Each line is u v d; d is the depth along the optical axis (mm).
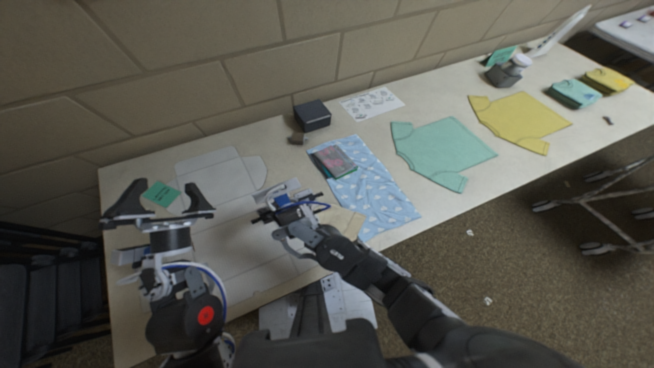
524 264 1241
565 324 1103
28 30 372
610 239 1313
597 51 1710
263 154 733
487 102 856
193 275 303
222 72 590
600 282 1198
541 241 1304
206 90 622
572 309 1135
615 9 1172
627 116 830
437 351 159
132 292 532
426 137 768
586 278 1207
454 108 845
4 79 419
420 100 865
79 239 838
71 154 640
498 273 1217
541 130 788
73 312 688
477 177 696
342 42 658
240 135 772
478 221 1362
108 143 657
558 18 1023
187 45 494
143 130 663
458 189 668
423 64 931
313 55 658
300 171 702
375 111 833
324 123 765
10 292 579
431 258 1253
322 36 612
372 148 749
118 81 506
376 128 793
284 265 562
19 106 473
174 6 421
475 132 787
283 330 709
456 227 1342
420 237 1311
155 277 280
